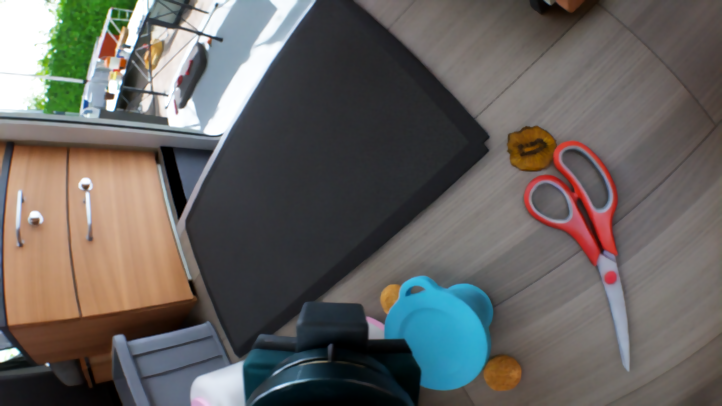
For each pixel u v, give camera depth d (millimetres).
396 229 321
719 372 115
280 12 1792
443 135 290
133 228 606
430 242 304
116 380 590
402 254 323
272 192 442
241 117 496
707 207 144
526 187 240
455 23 281
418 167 306
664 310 164
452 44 284
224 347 568
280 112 432
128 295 509
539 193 240
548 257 234
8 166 420
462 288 269
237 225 502
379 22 337
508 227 257
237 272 506
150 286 556
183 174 786
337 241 370
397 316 234
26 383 554
